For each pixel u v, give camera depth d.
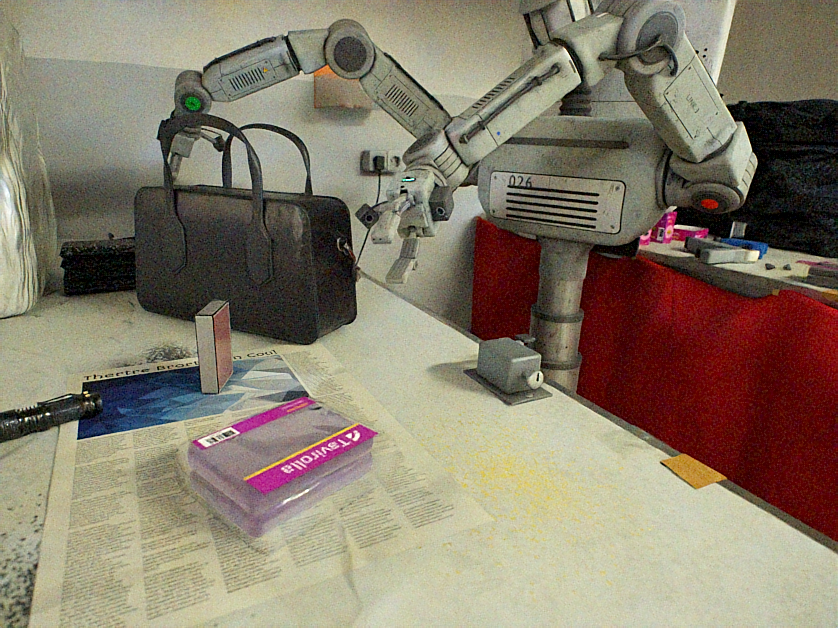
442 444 0.518
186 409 0.557
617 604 0.345
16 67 0.940
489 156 1.189
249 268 0.729
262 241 0.709
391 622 0.324
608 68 0.751
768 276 1.328
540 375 0.603
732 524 0.425
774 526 0.425
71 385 0.596
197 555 0.366
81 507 0.407
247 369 0.658
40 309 0.839
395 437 0.524
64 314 0.822
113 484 0.435
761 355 1.307
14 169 0.775
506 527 0.410
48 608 0.321
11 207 0.756
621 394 1.681
